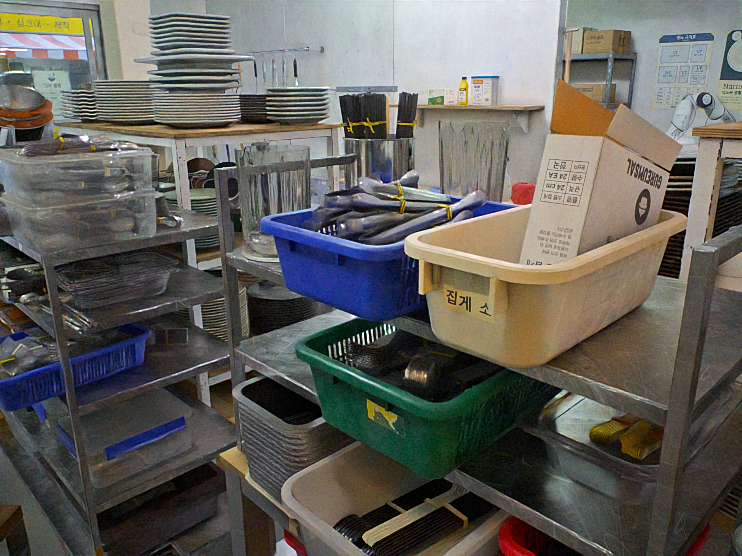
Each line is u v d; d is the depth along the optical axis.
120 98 2.064
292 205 4.159
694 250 0.431
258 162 5.120
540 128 3.162
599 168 0.551
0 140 1.646
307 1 4.253
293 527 0.901
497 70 3.274
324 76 4.290
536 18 3.049
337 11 4.059
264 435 0.841
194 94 1.851
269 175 5.044
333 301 0.676
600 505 0.597
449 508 0.743
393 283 0.624
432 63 3.579
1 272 1.594
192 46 1.852
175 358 1.594
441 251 0.521
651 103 5.143
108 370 1.483
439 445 0.610
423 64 3.629
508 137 3.313
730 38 4.628
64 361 1.310
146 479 1.525
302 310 2.245
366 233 0.725
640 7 5.046
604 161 0.555
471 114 3.456
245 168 0.918
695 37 4.798
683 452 0.476
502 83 3.269
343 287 0.652
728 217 1.291
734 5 4.565
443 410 0.575
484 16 3.261
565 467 0.658
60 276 1.513
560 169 0.573
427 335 0.646
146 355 1.614
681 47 4.886
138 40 2.611
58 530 1.750
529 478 0.640
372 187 0.703
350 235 0.697
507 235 0.682
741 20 4.553
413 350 0.826
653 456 0.676
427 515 0.736
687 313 0.444
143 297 1.495
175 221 1.468
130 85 2.070
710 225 0.895
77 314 1.334
